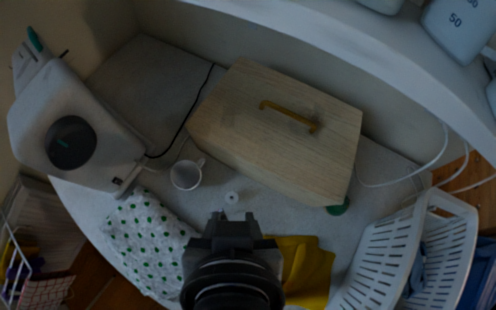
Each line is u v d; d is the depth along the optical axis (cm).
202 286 7.1
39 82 14.5
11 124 10.5
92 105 19.4
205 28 49.8
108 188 26.8
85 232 25.0
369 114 40.6
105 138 23.2
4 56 20.3
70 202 28.2
